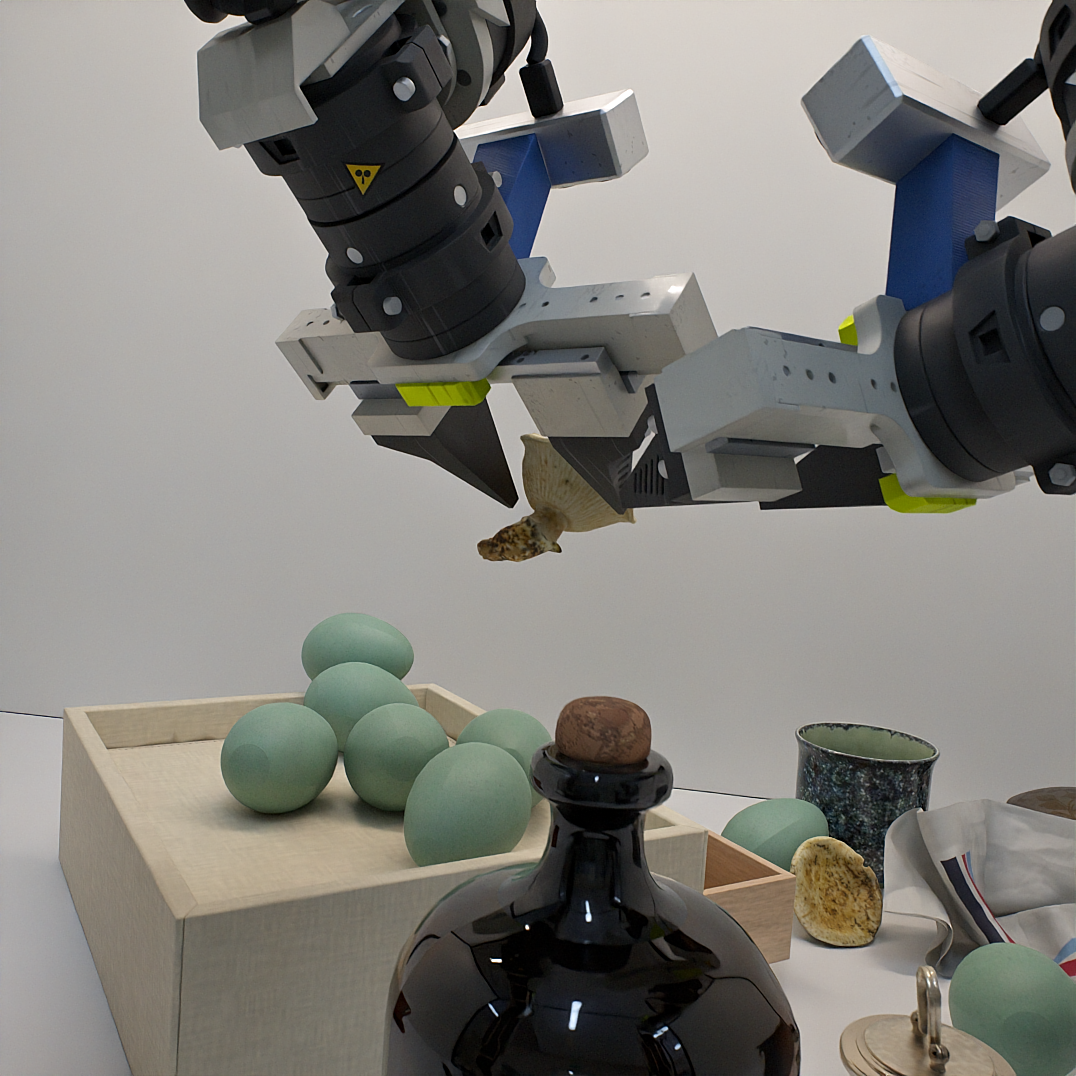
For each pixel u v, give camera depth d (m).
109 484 0.961
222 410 0.938
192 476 0.947
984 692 0.851
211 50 0.314
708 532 0.877
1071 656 0.839
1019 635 0.844
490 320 0.366
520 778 0.518
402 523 0.919
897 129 0.295
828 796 0.703
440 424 0.427
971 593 0.847
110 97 0.932
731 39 0.844
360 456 0.921
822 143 0.303
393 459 0.916
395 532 0.921
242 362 0.931
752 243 0.853
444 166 0.338
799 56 0.837
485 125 0.425
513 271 0.372
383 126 0.316
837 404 0.280
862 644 0.864
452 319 0.361
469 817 0.489
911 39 0.823
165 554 0.958
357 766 0.572
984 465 0.304
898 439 0.301
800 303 0.851
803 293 0.850
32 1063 0.465
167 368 0.943
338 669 0.683
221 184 0.922
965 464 0.304
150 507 0.956
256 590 0.946
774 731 0.881
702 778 0.894
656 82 0.856
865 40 0.292
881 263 0.839
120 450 0.957
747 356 0.263
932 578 0.851
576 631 0.902
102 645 0.975
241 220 0.921
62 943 0.570
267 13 0.300
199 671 0.961
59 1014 0.504
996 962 0.497
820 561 0.864
